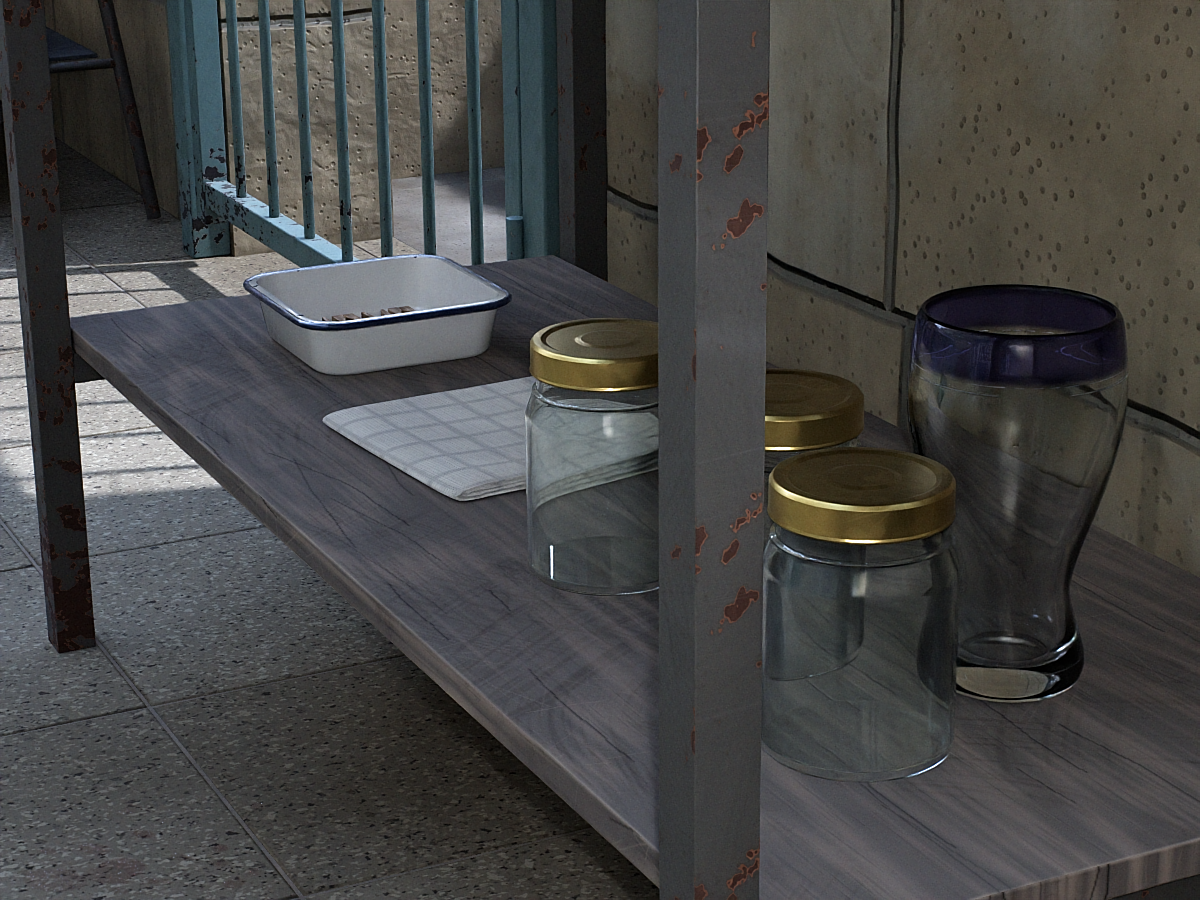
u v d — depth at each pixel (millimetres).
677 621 896
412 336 1648
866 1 1633
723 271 847
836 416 1151
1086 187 1453
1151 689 1158
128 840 1543
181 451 2254
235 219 2765
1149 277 1414
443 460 1452
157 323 1768
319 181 2951
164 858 1520
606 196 1915
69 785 1616
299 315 1635
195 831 1553
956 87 1556
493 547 1341
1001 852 1009
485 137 3362
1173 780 1069
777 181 1771
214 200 2824
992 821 1034
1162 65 1376
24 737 1685
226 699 1741
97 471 2204
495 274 1889
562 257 1938
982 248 1557
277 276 1738
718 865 919
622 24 1950
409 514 1391
